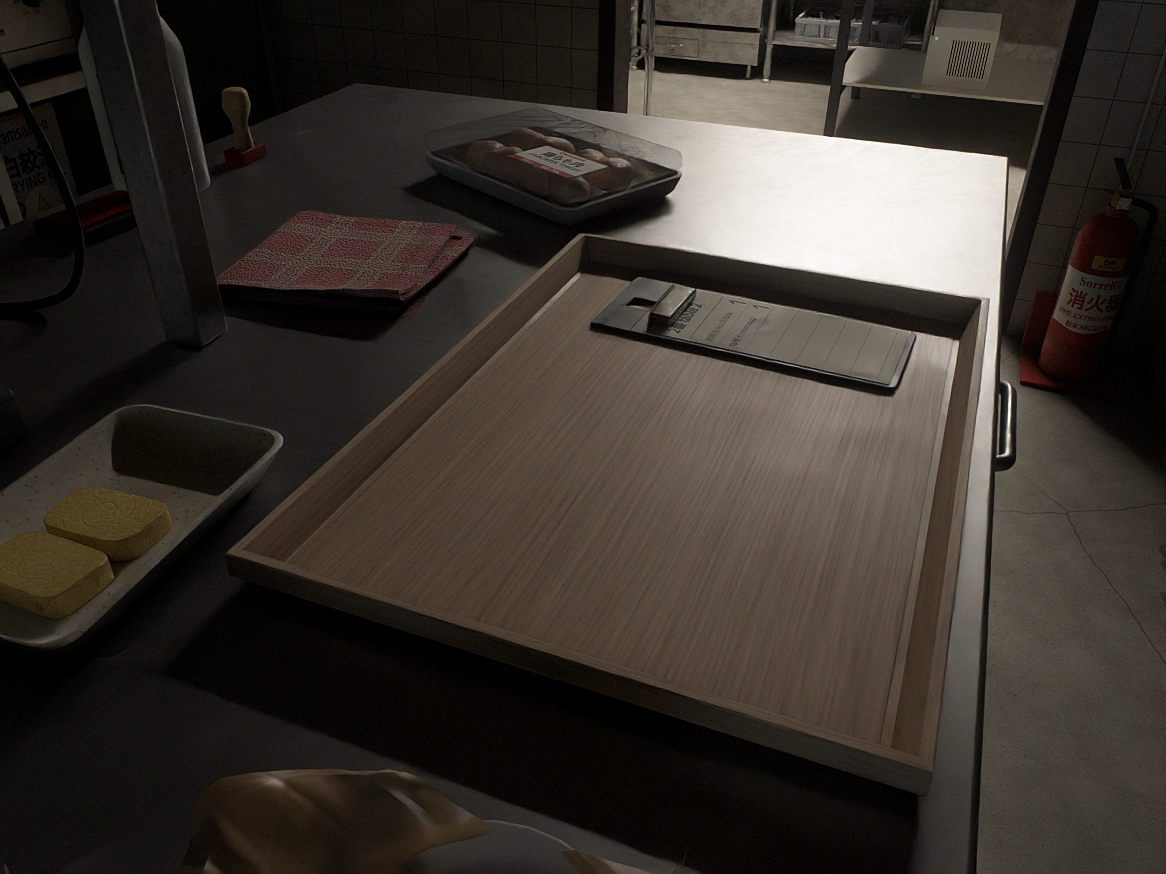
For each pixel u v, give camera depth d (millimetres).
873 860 312
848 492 469
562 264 669
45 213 787
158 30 512
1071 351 2211
